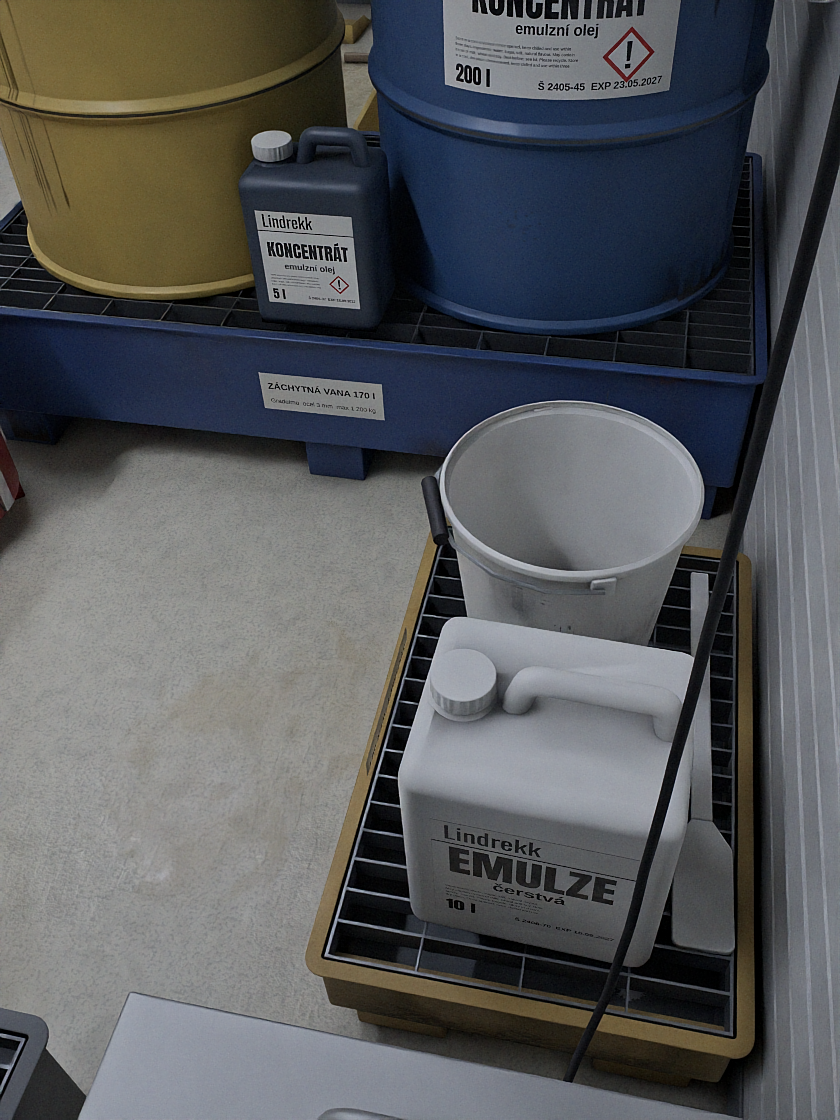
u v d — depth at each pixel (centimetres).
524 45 126.5
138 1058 40.9
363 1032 114.6
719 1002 98.0
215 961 120.7
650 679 89.3
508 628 93.9
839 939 74.7
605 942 94.7
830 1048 73.4
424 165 146.1
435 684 86.3
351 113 283.5
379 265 151.3
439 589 136.4
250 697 147.1
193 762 139.9
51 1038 115.4
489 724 86.6
